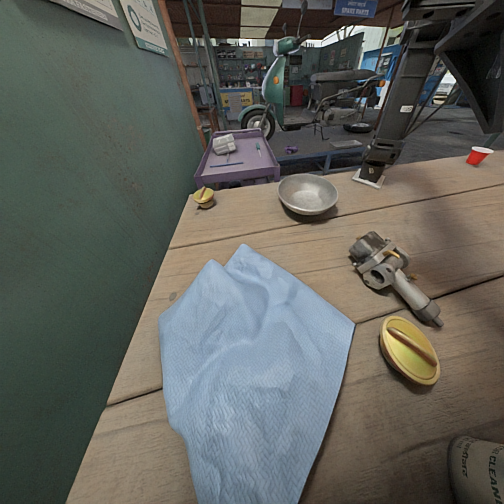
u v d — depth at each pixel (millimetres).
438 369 155
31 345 211
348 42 4832
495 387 166
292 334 172
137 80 514
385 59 5669
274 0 3373
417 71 313
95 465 137
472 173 520
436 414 154
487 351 188
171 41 834
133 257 399
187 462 137
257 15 4020
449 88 6950
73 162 292
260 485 110
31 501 194
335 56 5540
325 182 423
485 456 116
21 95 235
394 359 161
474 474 116
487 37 112
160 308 231
